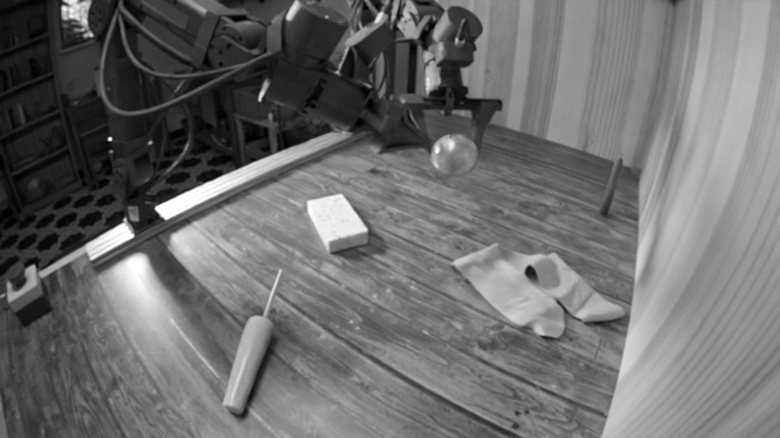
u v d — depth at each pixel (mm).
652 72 757
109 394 289
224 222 609
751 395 84
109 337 360
